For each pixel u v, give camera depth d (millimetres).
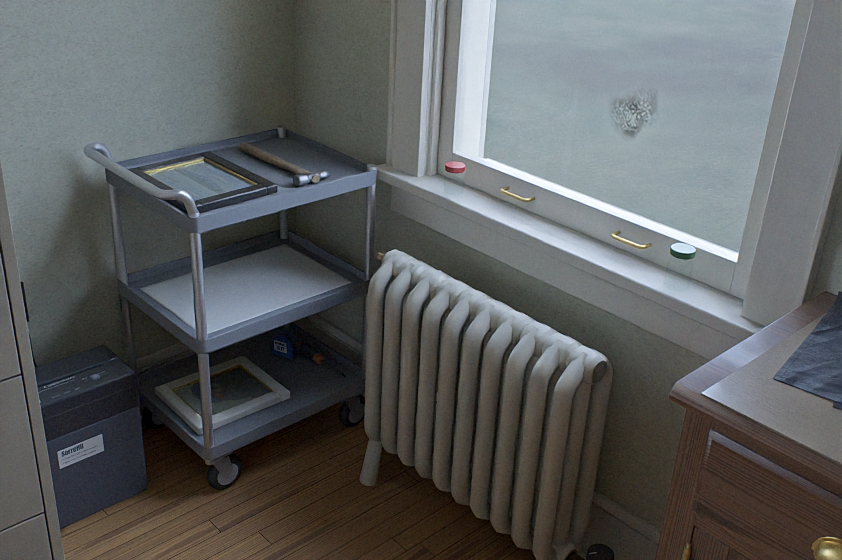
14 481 1757
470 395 2067
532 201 2157
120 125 2336
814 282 1658
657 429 2018
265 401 2494
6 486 1749
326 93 2555
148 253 2527
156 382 2588
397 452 2336
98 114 2286
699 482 1344
